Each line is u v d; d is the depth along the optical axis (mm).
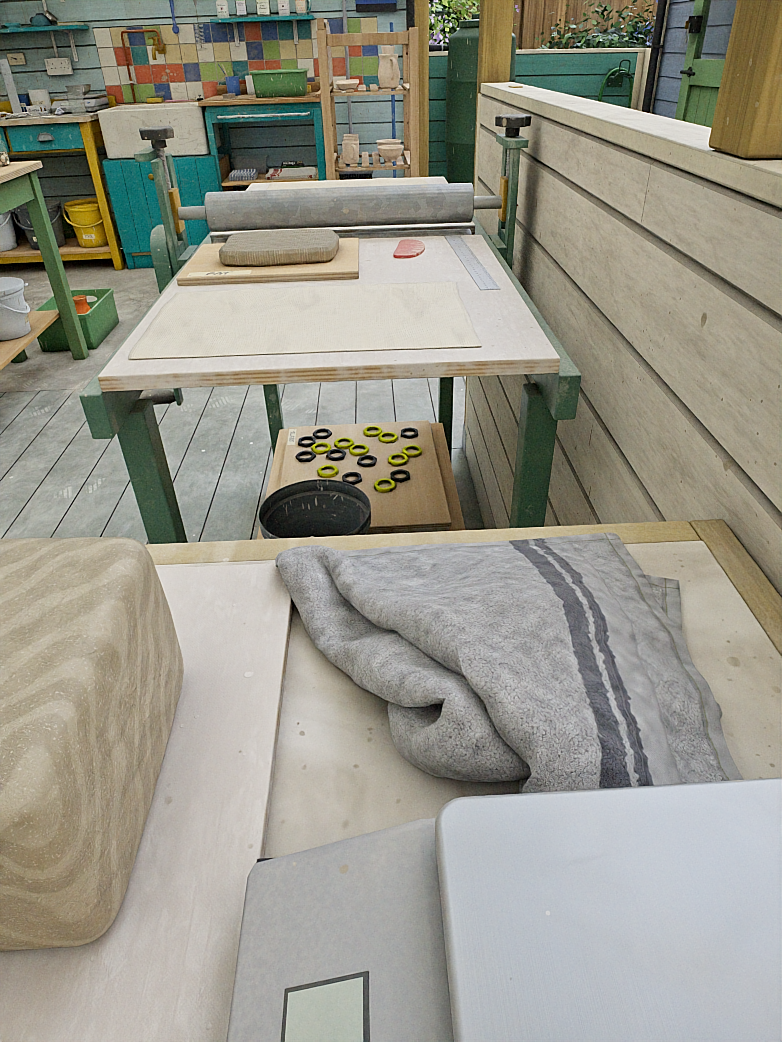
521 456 857
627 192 732
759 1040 193
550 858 240
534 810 255
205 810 336
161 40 3990
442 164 4459
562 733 316
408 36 2927
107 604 304
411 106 3077
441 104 4254
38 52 3991
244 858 316
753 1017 197
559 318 1027
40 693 261
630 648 392
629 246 735
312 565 465
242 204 1127
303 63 4093
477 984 207
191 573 489
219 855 317
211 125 3785
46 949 284
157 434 839
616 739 327
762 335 490
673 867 236
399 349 731
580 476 957
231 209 1128
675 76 3742
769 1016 197
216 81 4128
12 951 283
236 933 288
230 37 3999
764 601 470
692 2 3500
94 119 3813
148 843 323
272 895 273
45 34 3941
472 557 490
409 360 708
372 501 1579
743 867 235
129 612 315
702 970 208
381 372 706
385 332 772
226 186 4192
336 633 435
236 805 338
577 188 918
